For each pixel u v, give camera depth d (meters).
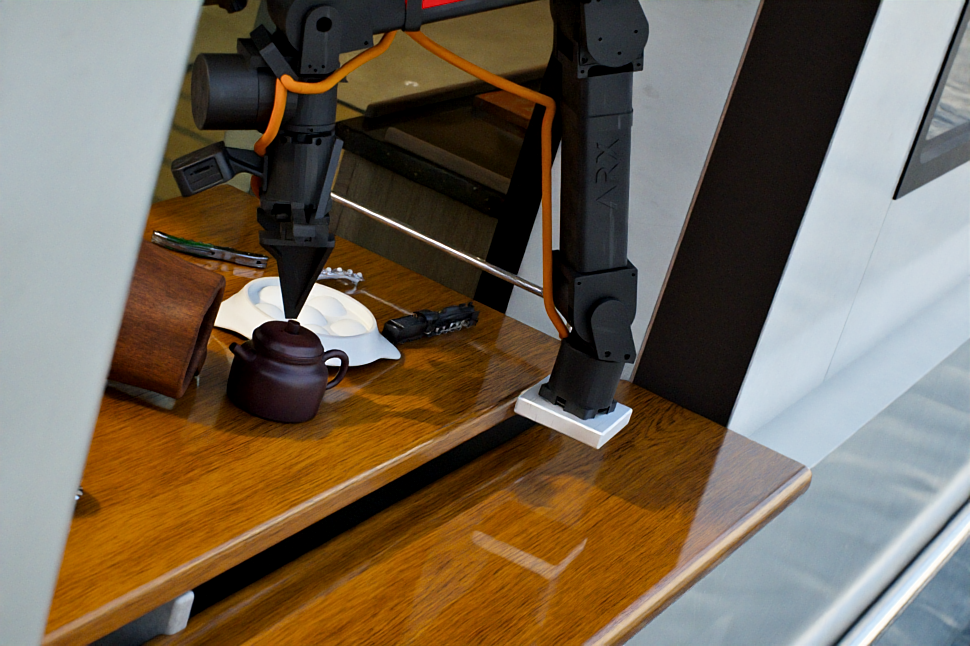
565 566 1.894
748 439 2.286
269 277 2.049
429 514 1.909
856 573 2.994
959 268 3.152
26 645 1.036
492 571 1.845
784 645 2.729
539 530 1.944
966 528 3.640
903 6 2.219
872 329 2.769
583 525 1.979
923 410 2.887
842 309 2.561
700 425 2.283
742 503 2.129
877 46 2.192
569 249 1.948
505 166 2.711
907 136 2.485
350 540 1.822
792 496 2.214
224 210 2.276
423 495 1.940
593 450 2.141
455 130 2.791
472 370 2.075
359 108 5.850
